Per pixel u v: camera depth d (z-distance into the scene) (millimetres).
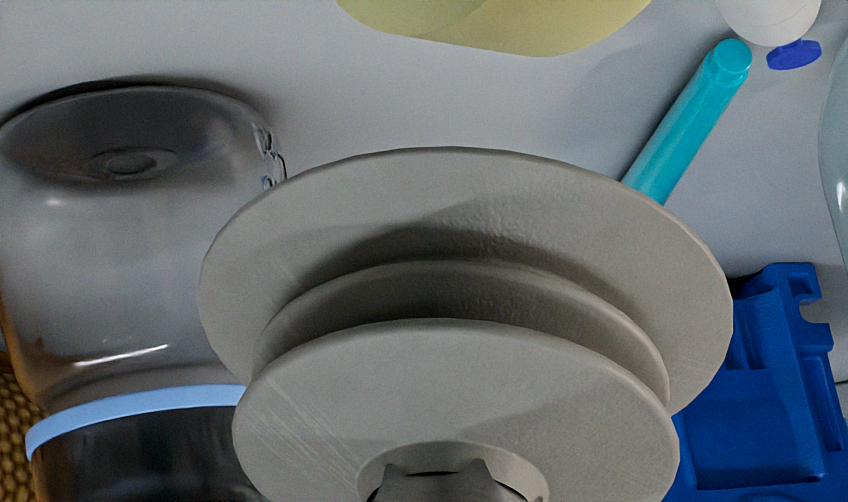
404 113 350
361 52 318
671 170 377
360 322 134
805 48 327
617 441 135
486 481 132
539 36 189
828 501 483
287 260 139
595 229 134
